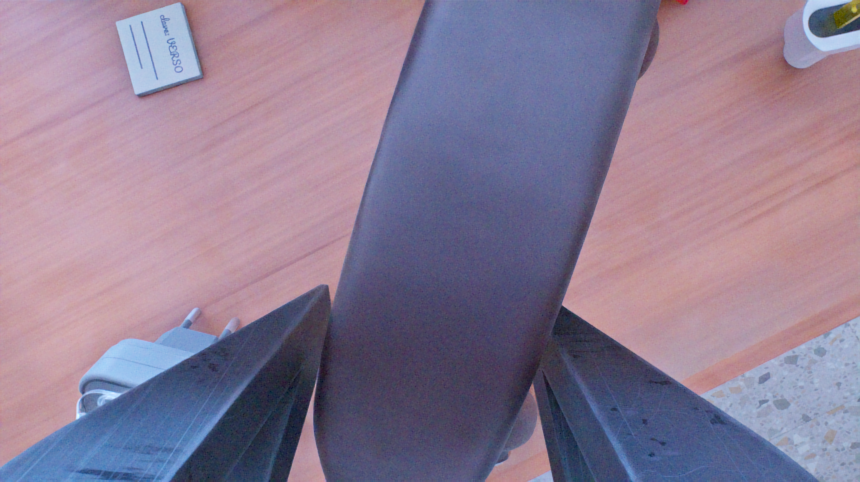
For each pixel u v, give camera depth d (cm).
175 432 7.6
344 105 29.0
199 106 29.4
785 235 27.7
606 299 28.0
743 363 27.5
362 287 9.4
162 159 29.4
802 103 27.9
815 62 27.4
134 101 29.6
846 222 27.5
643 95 28.3
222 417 7.9
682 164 28.0
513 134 8.8
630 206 28.1
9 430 29.2
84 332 29.2
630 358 9.2
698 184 28.0
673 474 6.7
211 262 29.0
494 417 9.8
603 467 7.7
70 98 29.8
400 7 29.1
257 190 29.1
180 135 29.4
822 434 99.0
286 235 28.9
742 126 28.0
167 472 6.9
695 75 28.2
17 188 29.7
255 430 9.1
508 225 8.9
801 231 27.6
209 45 29.5
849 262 27.5
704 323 27.7
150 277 29.2
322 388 10.4
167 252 29.2
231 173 29.2
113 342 29.1
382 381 9.9
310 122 29.1
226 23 29.5
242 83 29.3
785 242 27.6
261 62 29.3
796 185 27.7
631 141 28.2
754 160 27.9
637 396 8.2
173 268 29.1
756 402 99.7
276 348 9.7
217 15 29.5
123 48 29.3
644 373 8.8
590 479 9.7
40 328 29.3
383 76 29.0
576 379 8.7
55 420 29.1
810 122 27.8
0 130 29.9
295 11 29.3
